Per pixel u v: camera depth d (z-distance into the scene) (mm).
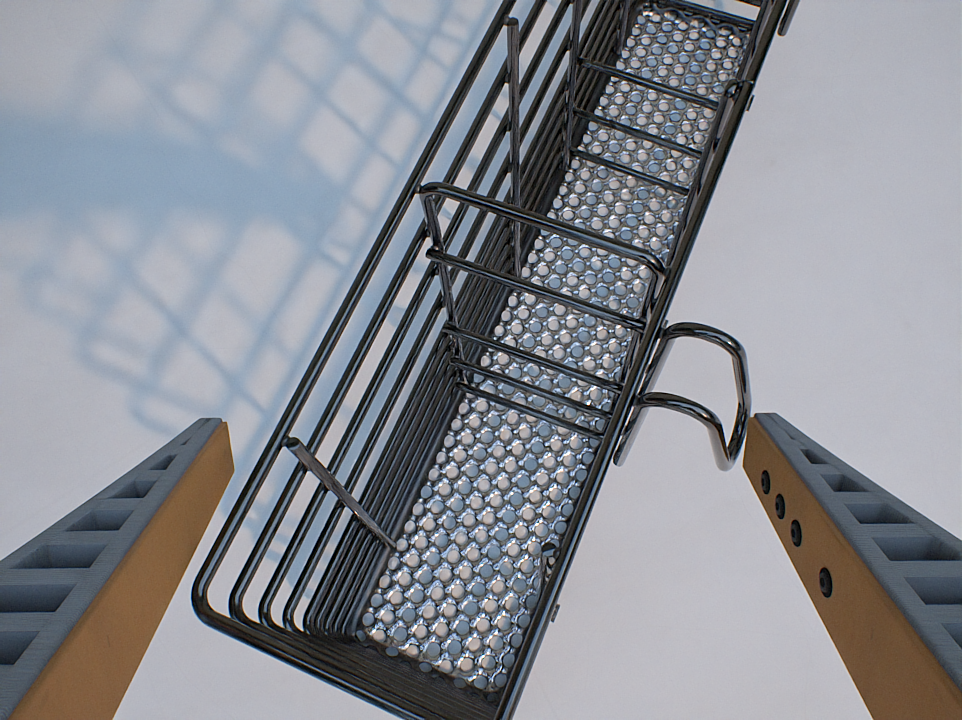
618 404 134
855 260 269
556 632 231
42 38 317
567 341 263
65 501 251
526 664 121
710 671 226
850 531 109
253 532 245
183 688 230
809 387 254
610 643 230
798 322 262
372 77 304
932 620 92
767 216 276
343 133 296
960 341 257
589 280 270
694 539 239
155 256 281
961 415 249
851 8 306
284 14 317
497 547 241
